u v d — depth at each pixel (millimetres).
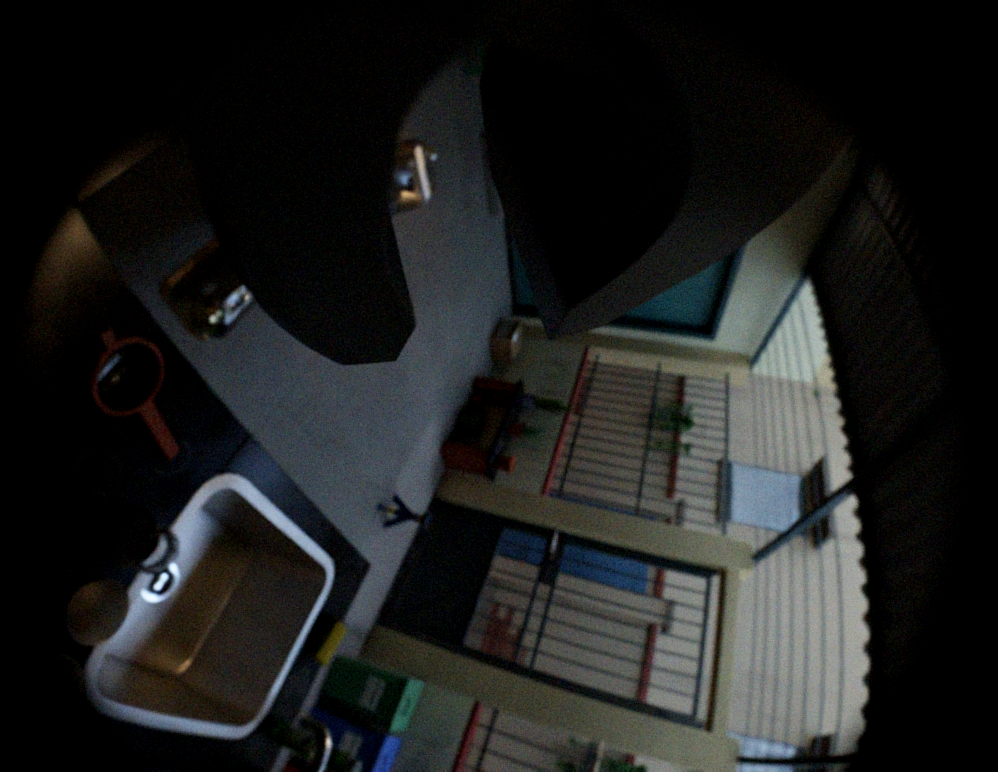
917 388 1778
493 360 4363
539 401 3787
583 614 4485
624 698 2562
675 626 5039
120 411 405
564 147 76
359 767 736
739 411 6868
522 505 3379
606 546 3190
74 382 373
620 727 2388
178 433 502
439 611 3063
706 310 4002
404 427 2846
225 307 985
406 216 2365
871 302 2332
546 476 3516
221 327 1029
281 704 784
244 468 615
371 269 52
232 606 849
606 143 65
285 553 867
